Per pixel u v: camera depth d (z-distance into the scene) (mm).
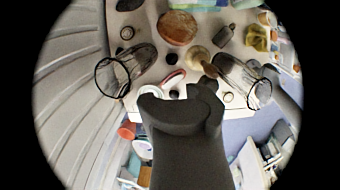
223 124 1641
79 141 182
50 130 101
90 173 181
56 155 99
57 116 127
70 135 158
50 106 111
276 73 170
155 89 367
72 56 166
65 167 109
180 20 208
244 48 269
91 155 212
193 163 53
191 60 284
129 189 1324
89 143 219
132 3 191
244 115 413
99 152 249
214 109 84
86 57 216
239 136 1818
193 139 75
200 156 57
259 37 216
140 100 128
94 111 258
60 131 129
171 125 77
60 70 134
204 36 272
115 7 226
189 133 77
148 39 290
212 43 280
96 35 238
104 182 950
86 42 203
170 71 340
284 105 130
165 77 352
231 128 1690
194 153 60
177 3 172
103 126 294
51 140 97
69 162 128
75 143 166
